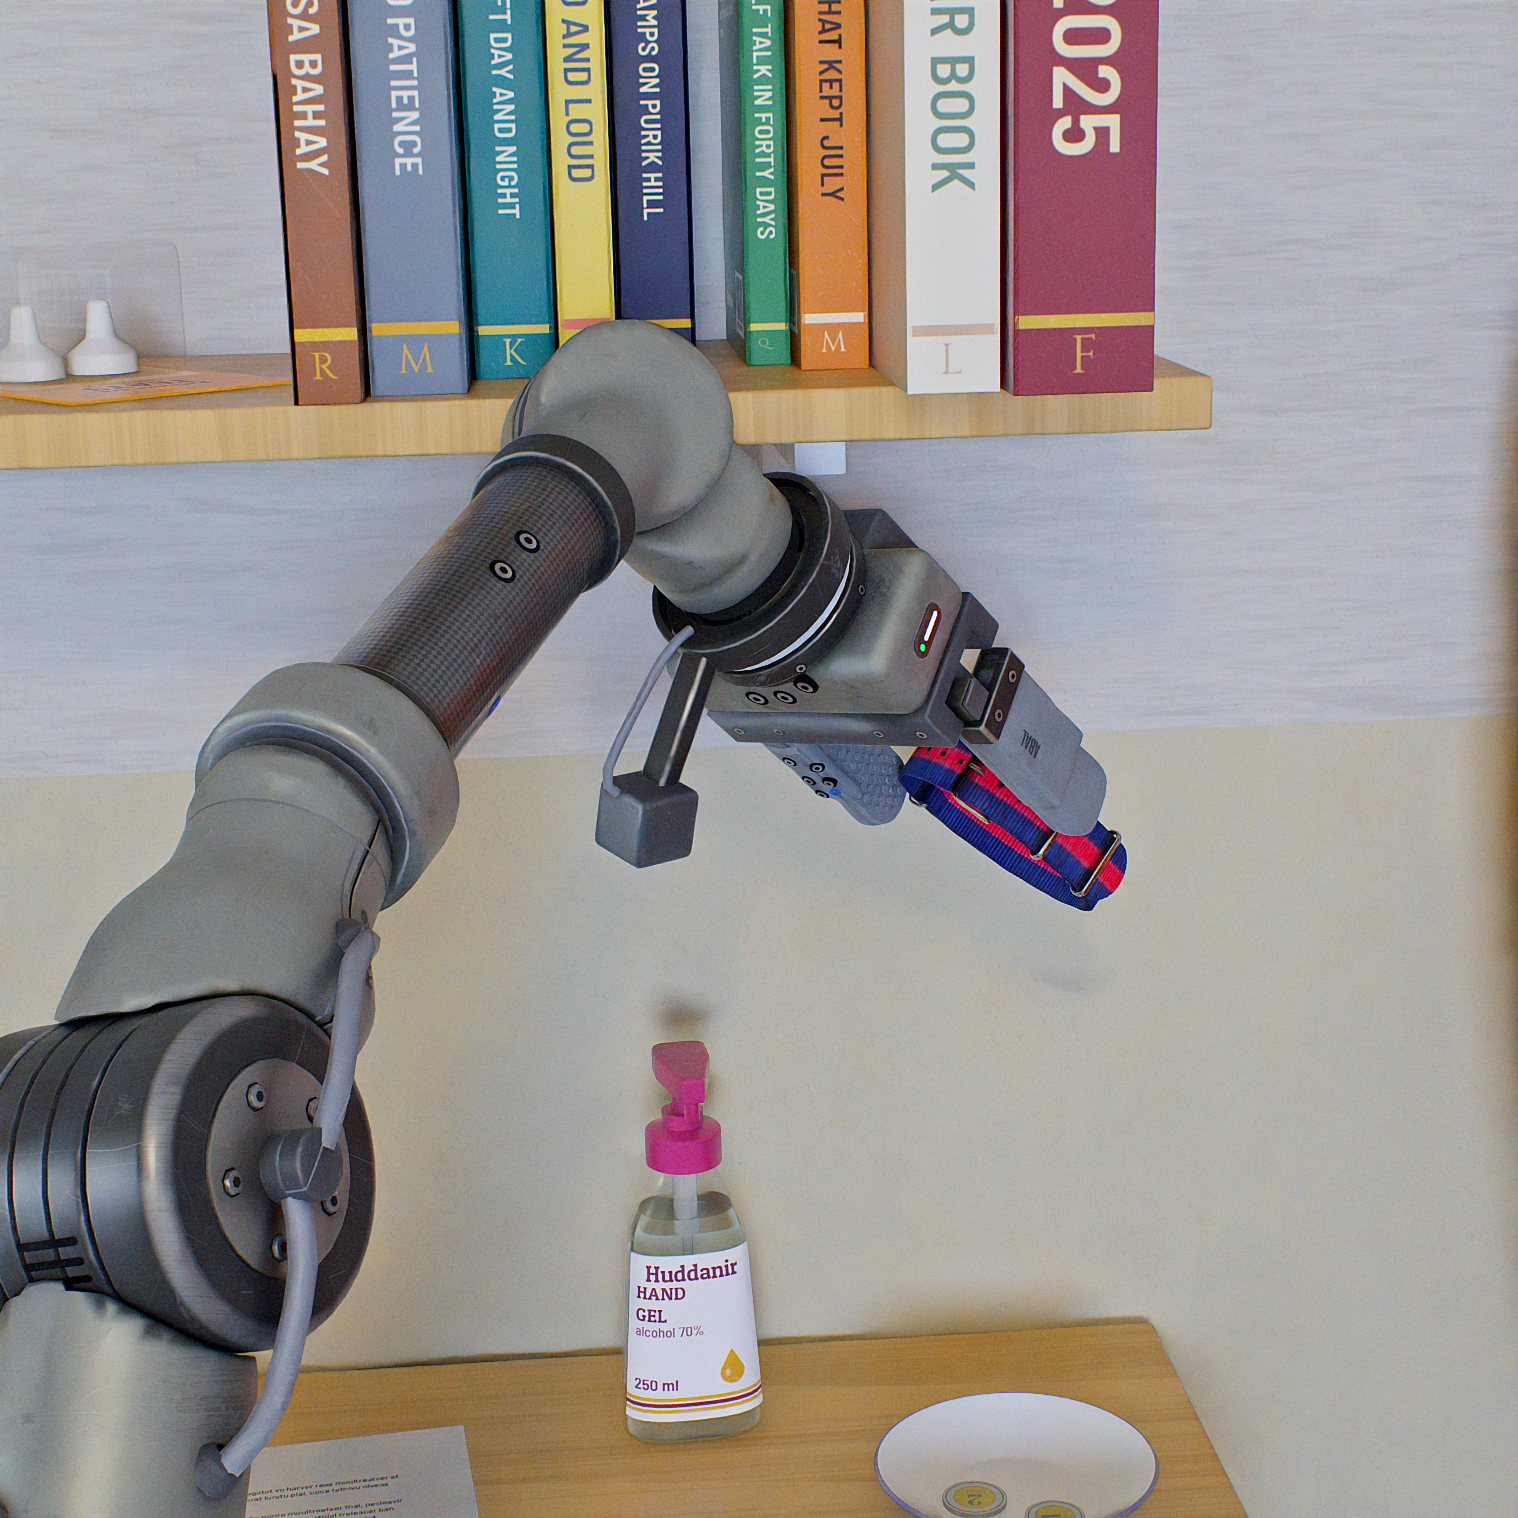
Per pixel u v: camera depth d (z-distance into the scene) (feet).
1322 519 3.548
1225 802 3.636
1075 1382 3.616
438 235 2.778
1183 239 3.439
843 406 2.799
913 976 3.662
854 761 3.092
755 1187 3.721
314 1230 1.750
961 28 2.626
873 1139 3.717
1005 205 2.671
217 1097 1.728
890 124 2.754
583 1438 3.496
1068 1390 3.594
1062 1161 3.749
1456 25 3.400
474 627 2.192
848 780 3.069
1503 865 3.693
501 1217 3.700
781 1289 3.763
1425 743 3.639
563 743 3.538
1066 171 2.621
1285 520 3.544
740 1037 3.663
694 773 3.564
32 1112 1.739
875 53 2.853
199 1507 1.682
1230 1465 3.893
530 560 2.288
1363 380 3.505
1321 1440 3.895
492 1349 3.749
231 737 2.026
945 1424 3.382
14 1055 1.800
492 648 2.202
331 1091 1.772
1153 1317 3.822
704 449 2.536
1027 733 2.839
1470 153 3.443
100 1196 1.688
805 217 2.940
